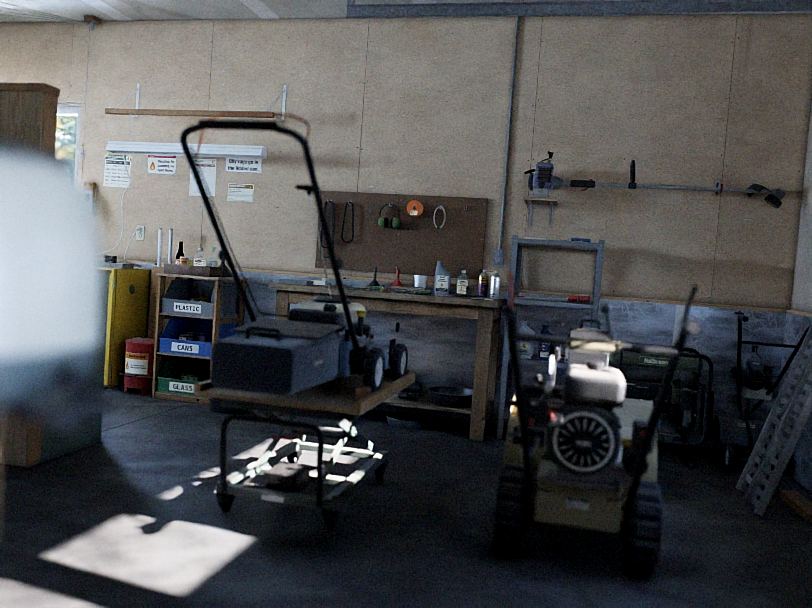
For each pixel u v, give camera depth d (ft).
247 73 17.905
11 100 10.882
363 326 11.192
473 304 14.745
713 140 15.449
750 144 15.282
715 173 15.460
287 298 15.867
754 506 11.768
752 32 15.207
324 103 17.461
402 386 11.025
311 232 17.641
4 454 11.108
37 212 2.391
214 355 8.530
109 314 17.177
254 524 9.385
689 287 15.653
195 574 7.797
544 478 8.619
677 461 14.454
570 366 8.686
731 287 15.456
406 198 16.979
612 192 15.966
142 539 8.637
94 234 2.694
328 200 17.431
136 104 18.636
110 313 17.170
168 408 15.972
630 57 15.791
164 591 7.355
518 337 7.463
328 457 12.884
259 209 17.942
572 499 8.541
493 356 16.397
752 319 15.287
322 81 17.456
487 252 16.652
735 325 15.369
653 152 15.740
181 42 18.299
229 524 9.322
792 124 15.082
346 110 17.338
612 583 8.342
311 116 17.549
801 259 14.740
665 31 15.607
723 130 15.397
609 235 16.009
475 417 14.973
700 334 15.538
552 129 16.226
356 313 10.889
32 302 2.366
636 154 15.824
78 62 19.012
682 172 15.614
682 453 15.188
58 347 2.482
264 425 15.003
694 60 15.489
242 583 7.662
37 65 19.307
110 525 9.001
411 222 17.049
